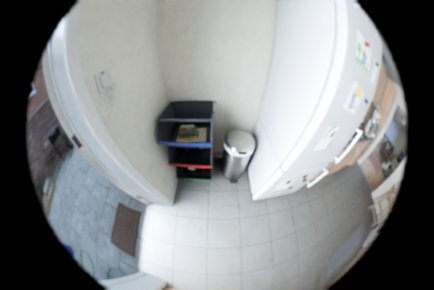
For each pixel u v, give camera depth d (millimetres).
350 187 798
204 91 903
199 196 1091
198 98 947
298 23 269
